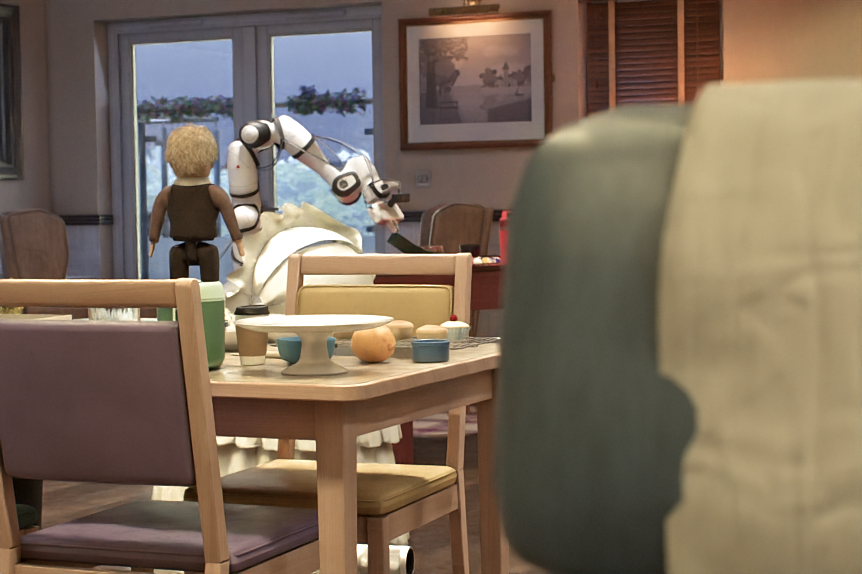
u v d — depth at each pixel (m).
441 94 9.317
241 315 3.280
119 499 6.336
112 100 10.314
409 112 9.397
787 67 8.582
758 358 0.624
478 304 6.483
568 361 0.664
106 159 10.308
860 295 0.610
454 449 3.910
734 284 0.629
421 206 9.407
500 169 9.214
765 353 0.623
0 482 3.066
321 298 4.064
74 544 3.091
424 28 9.337
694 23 8.814
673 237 0.641
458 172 9.311
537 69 9.093
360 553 4.730
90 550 3.074
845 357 0.608
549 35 9.039
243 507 3.385
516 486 0.677
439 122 9.330
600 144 0.688
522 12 9.090
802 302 0.618
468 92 9.254
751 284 0.627
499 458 0.689
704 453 0.632
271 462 3.981
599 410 0.655
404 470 3.824
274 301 5.286
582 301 0.665
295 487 3.615
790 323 0.619
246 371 3.181
